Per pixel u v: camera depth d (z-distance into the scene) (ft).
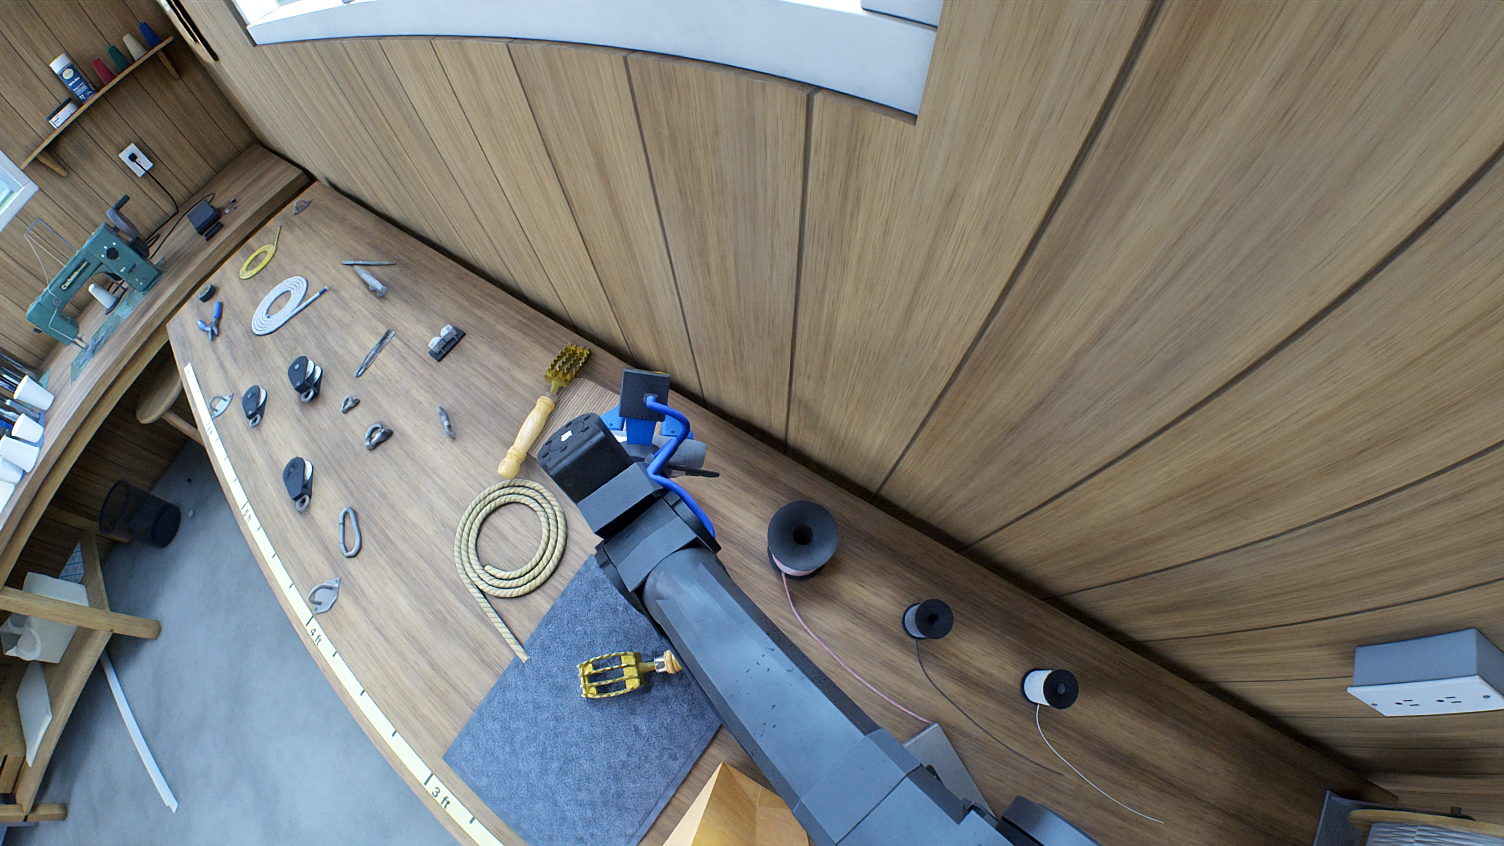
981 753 1.413
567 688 1.563
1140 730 1.376
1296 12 0.254
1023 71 0.509
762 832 1.066
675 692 1.559
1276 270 0.464
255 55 2.014
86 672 2.756
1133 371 0.762
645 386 1.296
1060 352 0.846
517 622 1.690
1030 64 0.496
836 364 1.364
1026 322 0.846
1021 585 1.824
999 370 0.992
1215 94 0.377
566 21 0.870
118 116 2.723
